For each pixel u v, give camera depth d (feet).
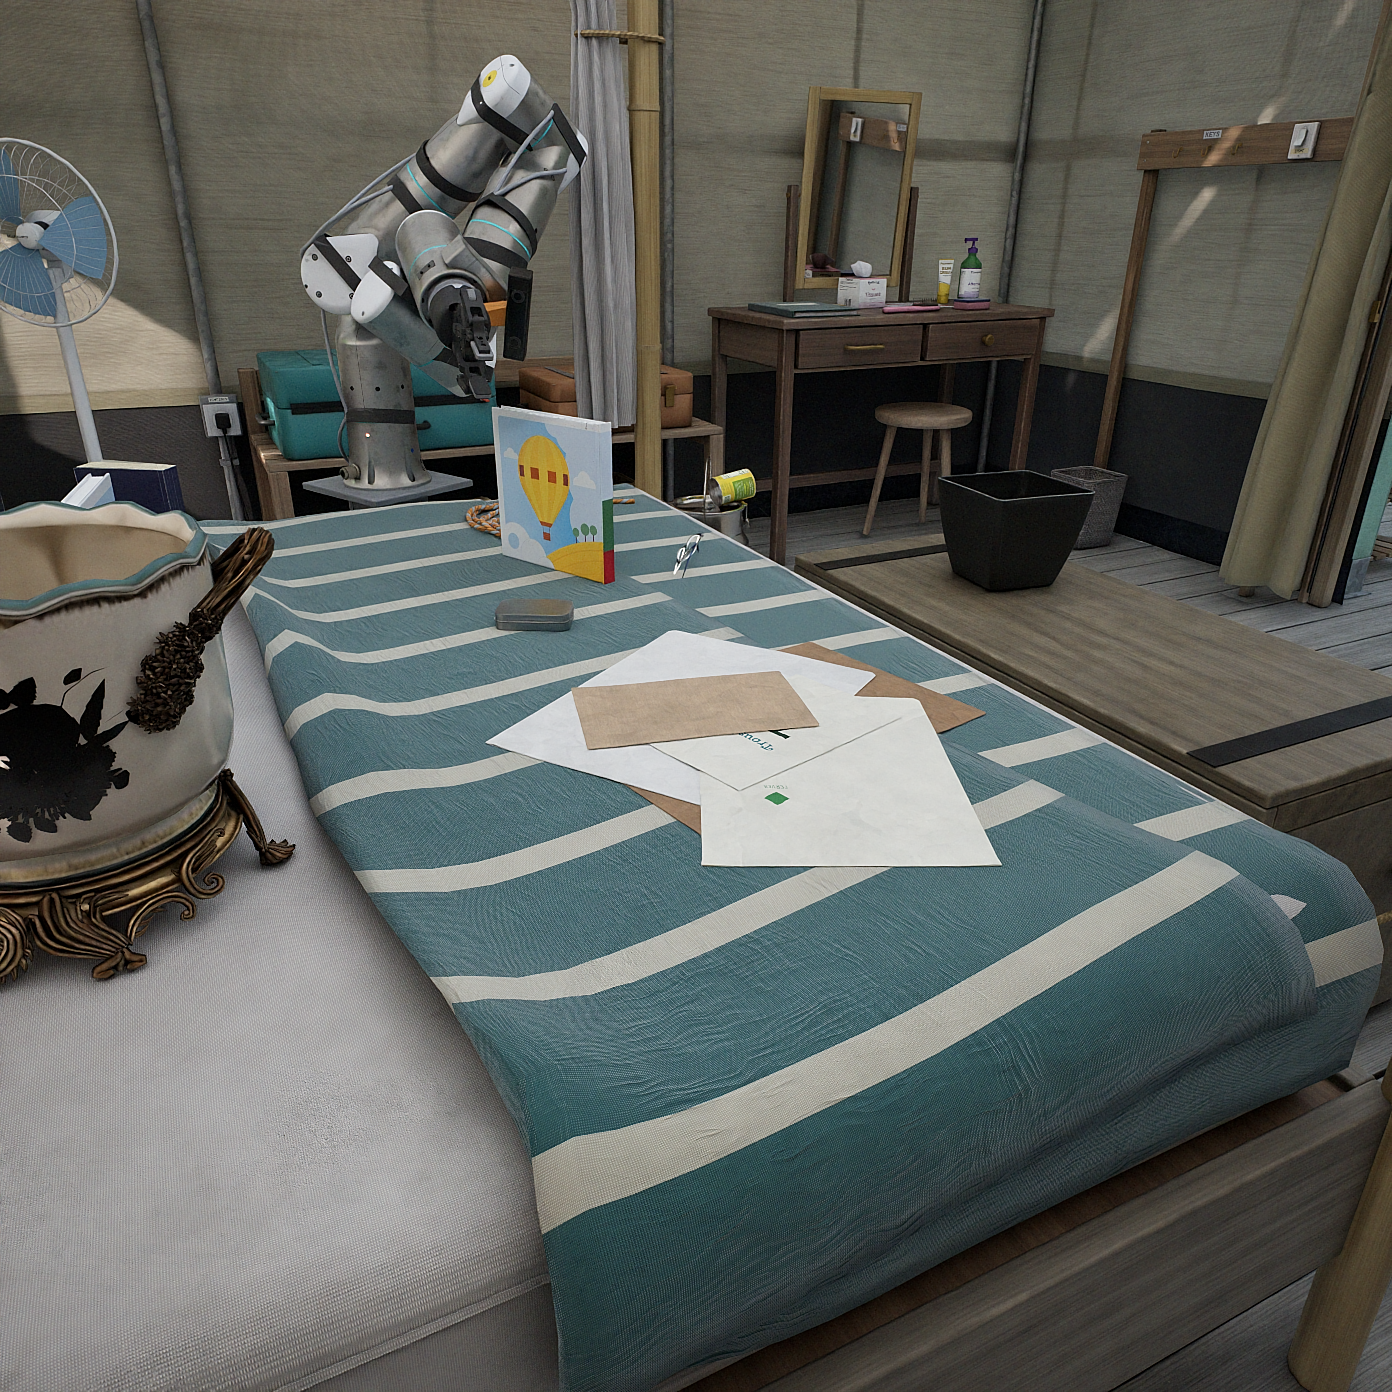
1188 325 10.949
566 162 5.544
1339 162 9.375
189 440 9.779
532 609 4.276
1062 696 4.663
